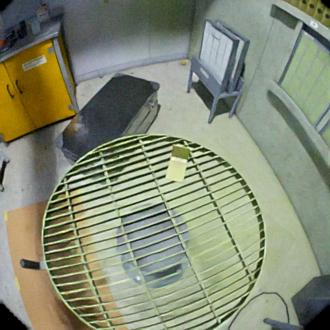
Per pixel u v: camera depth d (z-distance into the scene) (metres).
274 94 1.261
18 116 1.362
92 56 1.834
